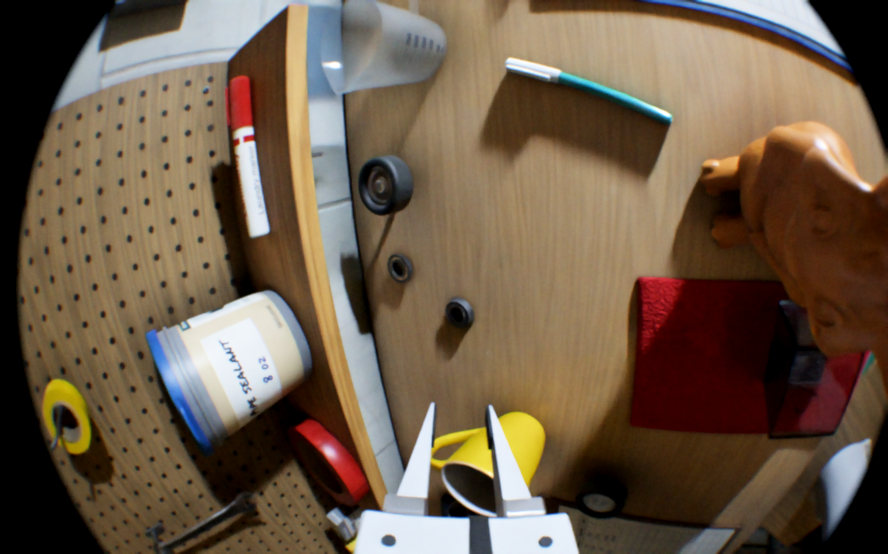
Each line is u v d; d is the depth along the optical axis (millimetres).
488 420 218
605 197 270
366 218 434
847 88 88
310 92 353
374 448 549
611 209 270
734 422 246
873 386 203
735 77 167
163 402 237
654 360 284
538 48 250
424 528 121
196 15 193
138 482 193
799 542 617
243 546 304
